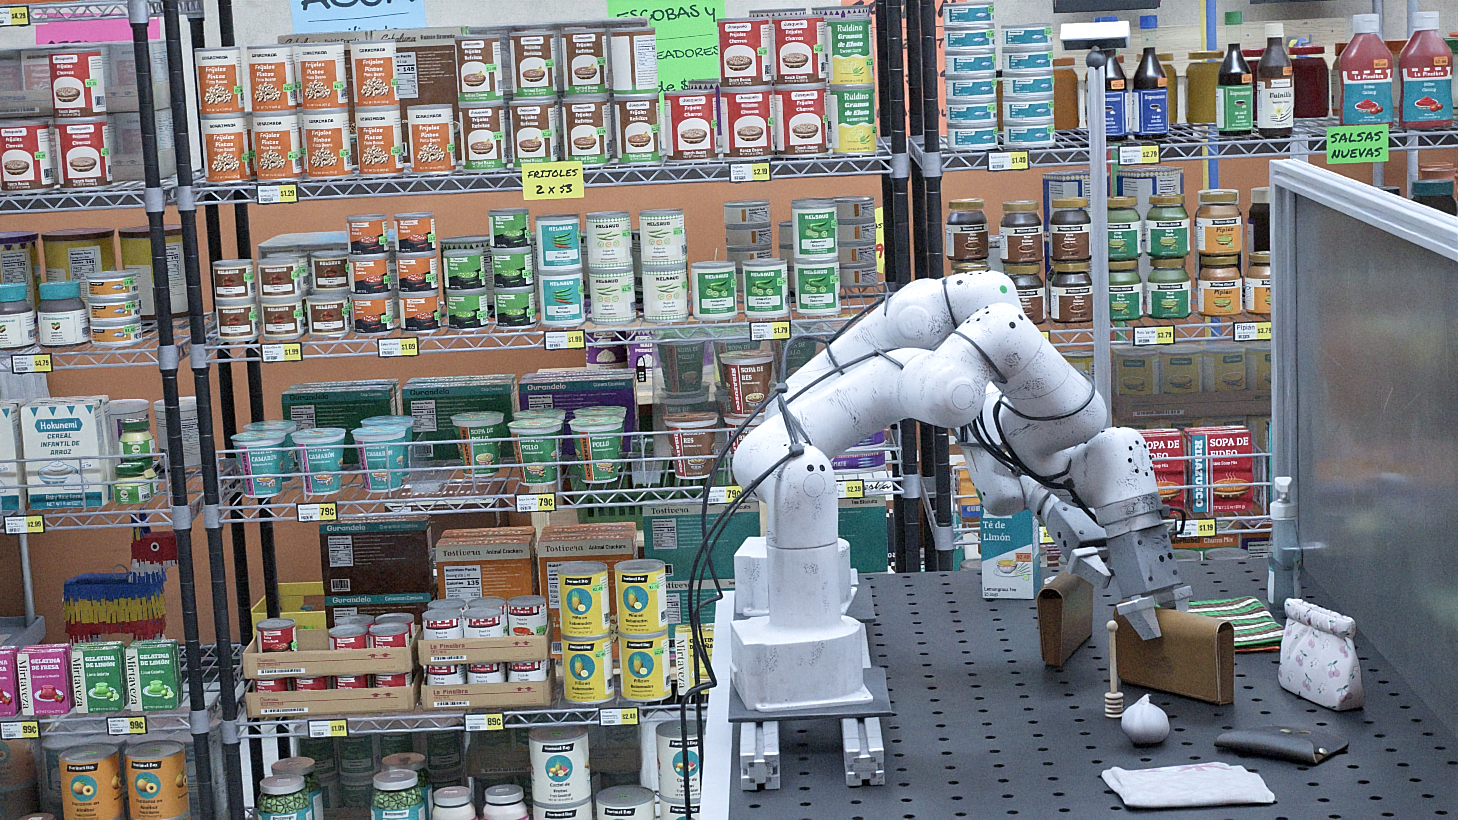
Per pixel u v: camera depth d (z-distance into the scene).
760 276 4.229
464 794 4.417
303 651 4.354
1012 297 3.103
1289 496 3.519
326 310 4.250
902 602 3.410
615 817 4.398
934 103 4.155
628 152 4.200
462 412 4.585
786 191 6.147
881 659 3.136
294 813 4.410
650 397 5.761
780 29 4.169
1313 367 3.375
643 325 5.997
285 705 4.370
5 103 4.381
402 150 4.240
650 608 4.334
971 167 4.167
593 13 6.081
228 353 4.250
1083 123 6.108
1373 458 3.052
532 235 4.634
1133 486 2.914
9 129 4.207
